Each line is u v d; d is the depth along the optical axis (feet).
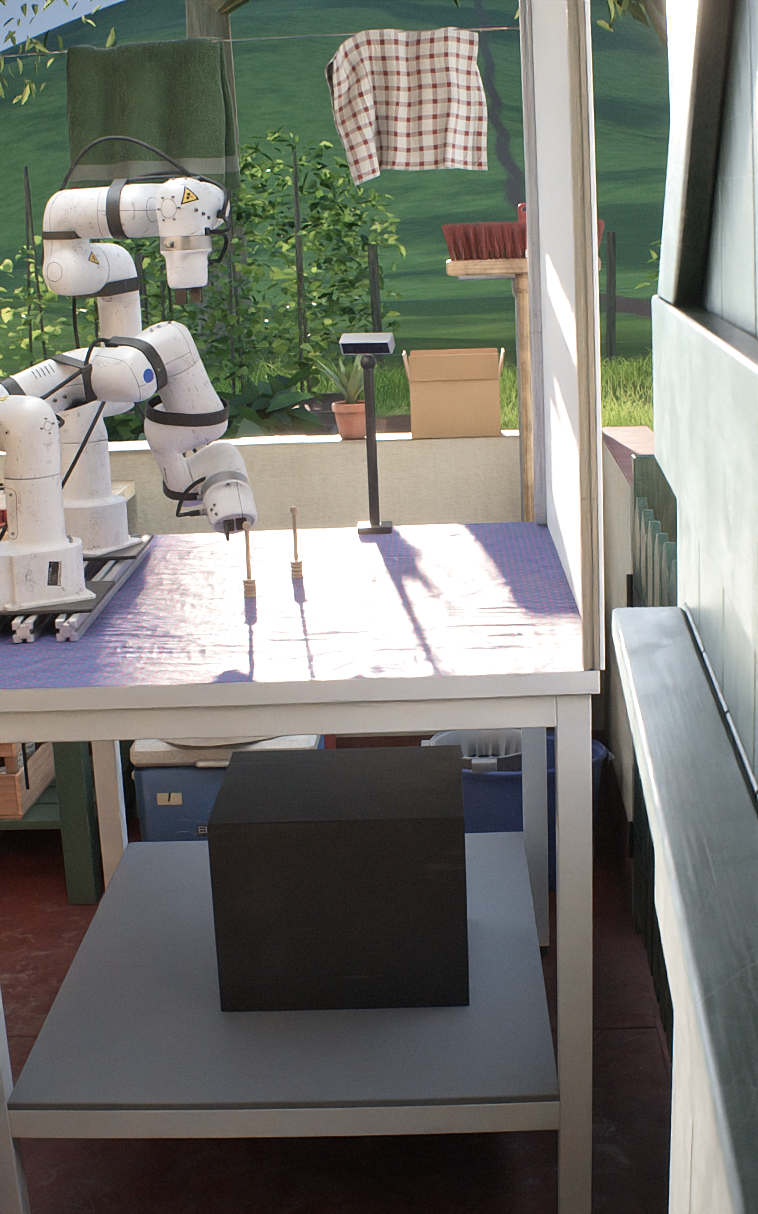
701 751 2.828
